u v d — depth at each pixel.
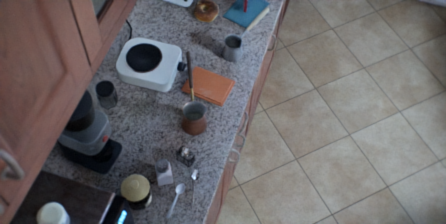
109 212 1.180
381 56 2.927
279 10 1.899
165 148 1.578
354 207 2.428
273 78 2.833
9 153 0.836
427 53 2.943
